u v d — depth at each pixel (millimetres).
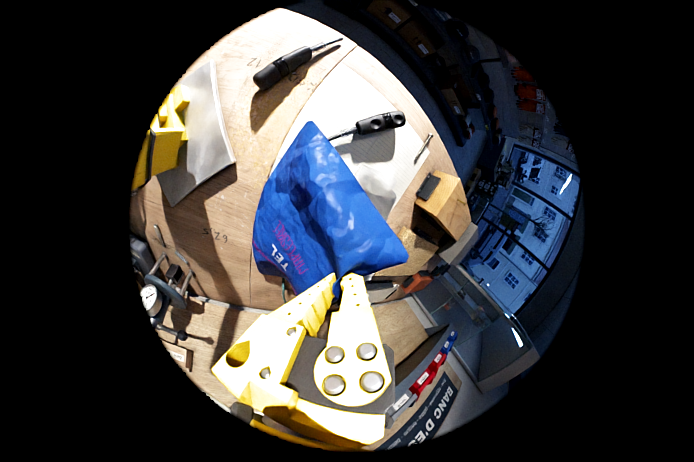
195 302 142
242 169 126
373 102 140
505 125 612
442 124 1078
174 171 56
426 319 689
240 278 211
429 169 252
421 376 182
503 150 1284
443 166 264
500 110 519
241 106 80
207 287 177
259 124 106
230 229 156
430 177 260
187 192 83
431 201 252
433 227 396
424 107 905
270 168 145
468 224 374
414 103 157
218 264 170
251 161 127
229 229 155
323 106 125
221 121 72
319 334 333
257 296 262
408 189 260
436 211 237
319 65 86
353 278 89
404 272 423
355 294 70
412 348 415
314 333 56
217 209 131
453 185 216
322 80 101
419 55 448
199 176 87
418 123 182
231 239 164
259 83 63
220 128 75
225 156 97
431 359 235
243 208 153
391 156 203
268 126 113
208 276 168
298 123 126
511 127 557
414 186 262
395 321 549
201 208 114
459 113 829
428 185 261
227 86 52
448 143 1262
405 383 152
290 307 58
